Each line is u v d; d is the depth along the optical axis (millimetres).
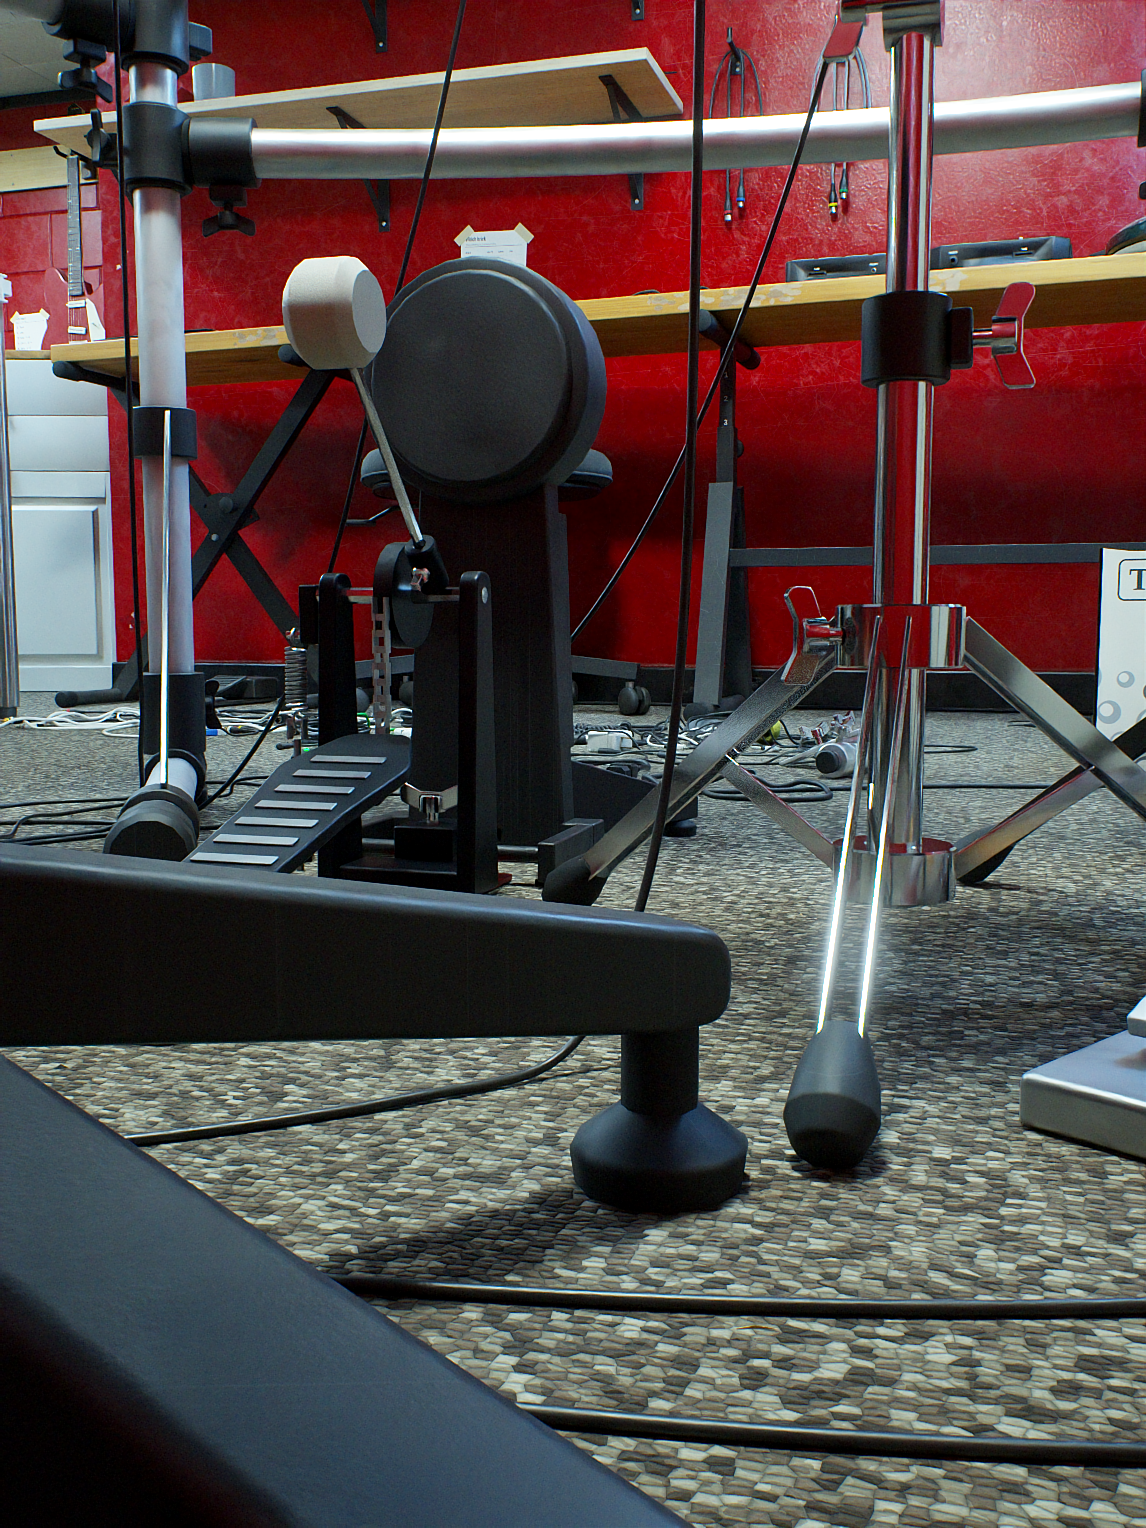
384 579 831
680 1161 411
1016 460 2602
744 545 2521
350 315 692
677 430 2778
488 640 854
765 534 2749
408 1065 546
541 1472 138
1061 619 2608
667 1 2698
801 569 2736
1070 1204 416
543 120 2747
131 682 2896
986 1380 320
